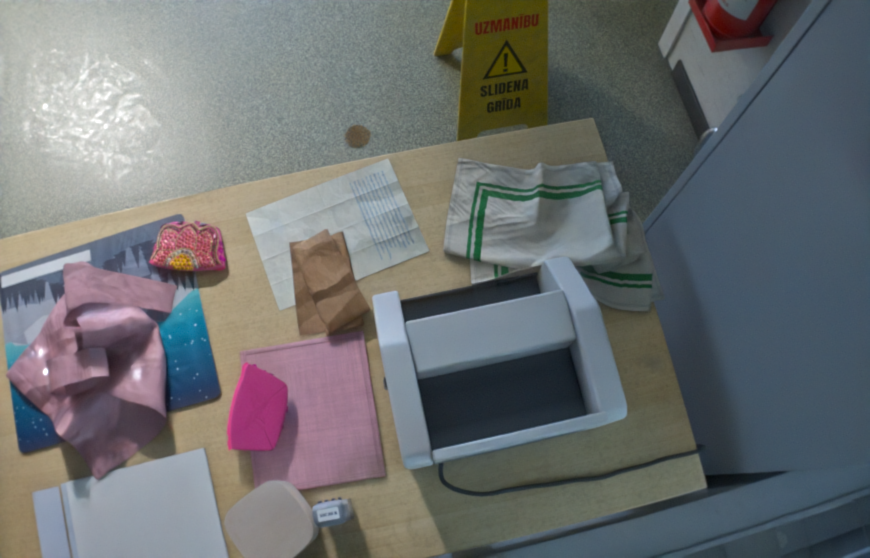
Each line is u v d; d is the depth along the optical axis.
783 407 0.771
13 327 0.924
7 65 2.143
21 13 2.217
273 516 0.795
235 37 2.158
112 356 0.903
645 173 1.998
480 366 0.811
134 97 2.089
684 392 1.079
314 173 1.002
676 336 1.072
